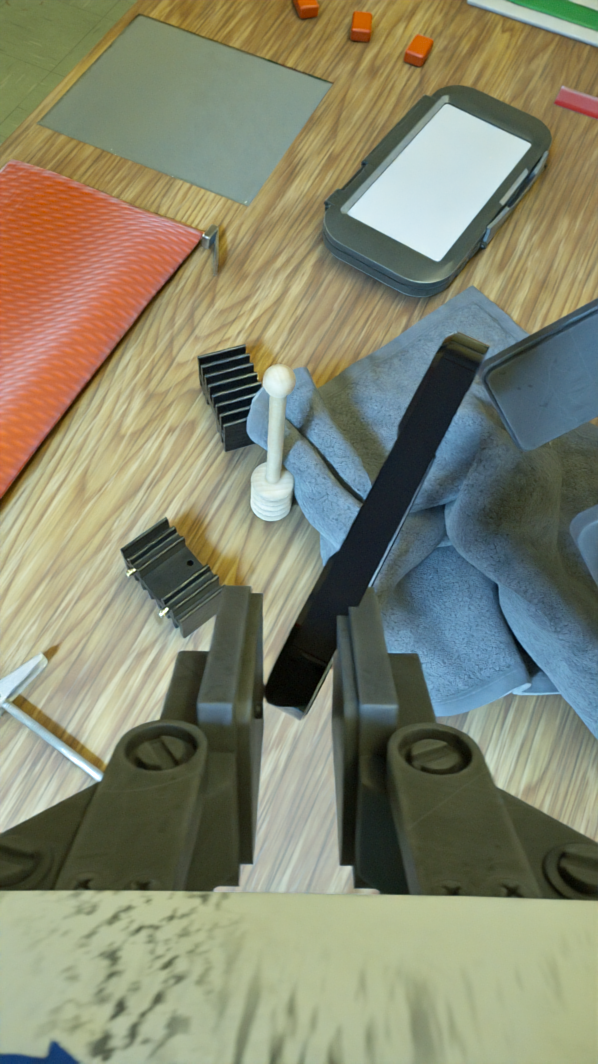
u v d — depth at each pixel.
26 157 0.479
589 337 0.220
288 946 0.063
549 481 0.337
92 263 0.434
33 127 0.491
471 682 0.333
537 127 0.487
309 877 0.314
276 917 0.067
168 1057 0.054
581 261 0.467
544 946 0.064
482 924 0.066
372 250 0.436
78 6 1.872
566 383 0.227
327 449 0.356
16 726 0.333
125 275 0.421
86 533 0.374
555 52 0.552
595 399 0.229
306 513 0.358
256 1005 0.058
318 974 0.060
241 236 0.461
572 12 0.567
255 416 0.356
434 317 0.437
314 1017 0.057
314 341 0.431
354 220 0.444
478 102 0.494
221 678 0.110
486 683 0.332
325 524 0.350
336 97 0.519
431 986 0.059
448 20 0.561
